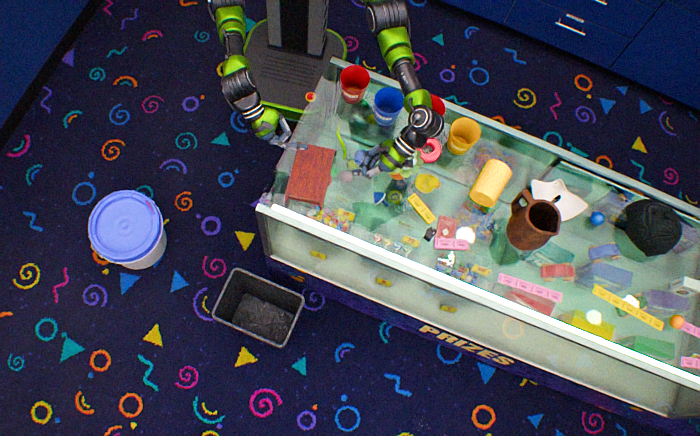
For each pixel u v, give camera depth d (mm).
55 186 2711
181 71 2965
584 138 2991
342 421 2446
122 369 2453
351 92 1830
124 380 2438
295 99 2659
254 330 2546
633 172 2945
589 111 3050
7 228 2624
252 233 2701
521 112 3016
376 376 2520
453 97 3017
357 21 3140
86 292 2553
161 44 3014
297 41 2657
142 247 2379
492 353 2260
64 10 2807
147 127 2846
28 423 2341
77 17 2929
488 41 3155
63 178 2728
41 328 2483
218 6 1702
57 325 2494
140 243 2405
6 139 2760
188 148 2823
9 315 2490
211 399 2439
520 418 2493
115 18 3054
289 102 2652
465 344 2298
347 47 3078
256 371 2493
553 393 2538
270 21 2561
